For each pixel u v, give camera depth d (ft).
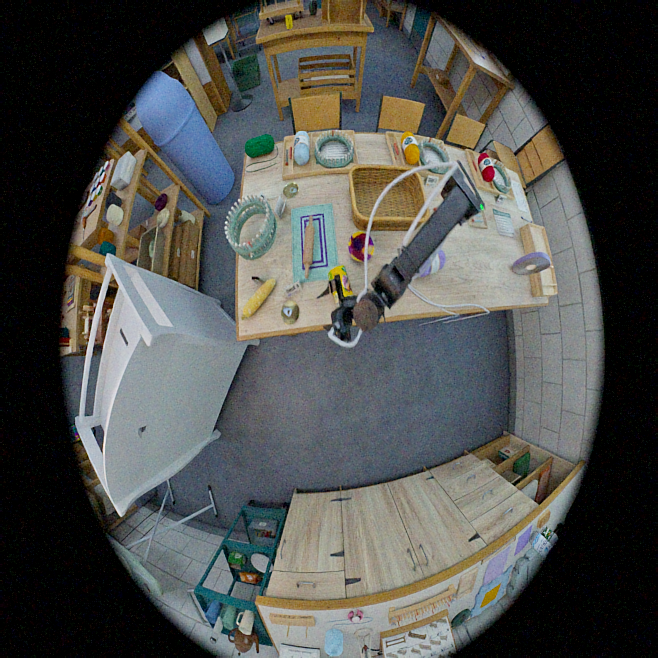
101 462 1.360
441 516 2.649
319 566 2.218
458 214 0.792
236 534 4.176
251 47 5.094
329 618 1.502
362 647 1.462
